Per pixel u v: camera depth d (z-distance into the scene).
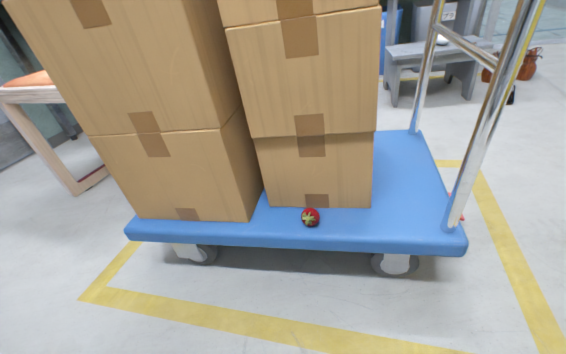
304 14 0.381
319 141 0.501
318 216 0.545
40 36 0.424
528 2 0.290
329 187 0.560
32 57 1.486
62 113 1.580
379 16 0.364
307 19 0.379
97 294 0.716
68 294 0.730
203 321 0.614
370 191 0.547
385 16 1.594
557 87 1.296
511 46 0.316
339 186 0.554
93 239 0.895
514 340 0.499
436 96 1.412
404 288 0.609
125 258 0.805
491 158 0.936
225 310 0.628
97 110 0.489
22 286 0.776
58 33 0.416
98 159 1.388
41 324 0.668
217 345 0.568
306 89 0.438
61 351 0.606
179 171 0.540
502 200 0.776
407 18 1.931
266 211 0.616
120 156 0.546
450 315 0.550
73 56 0.434
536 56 1.327
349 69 0.409
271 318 0.597
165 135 0.493
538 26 2.228
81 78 0.456
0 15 1.353
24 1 0.396
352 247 0.531
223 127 0.478
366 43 0.385
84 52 0.427
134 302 0.680
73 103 0.489
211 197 0.567
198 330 0.600
